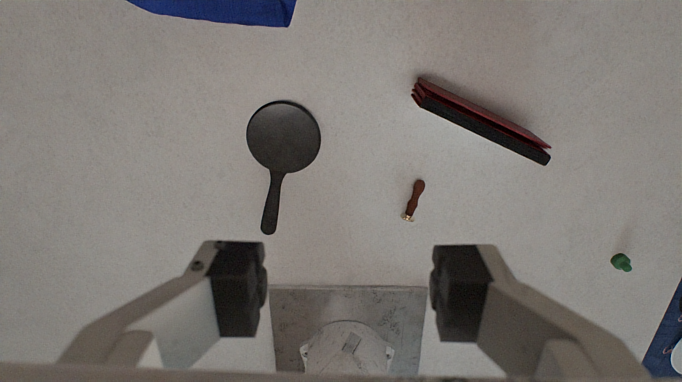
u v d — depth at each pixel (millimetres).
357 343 716
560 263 693
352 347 707
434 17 529
